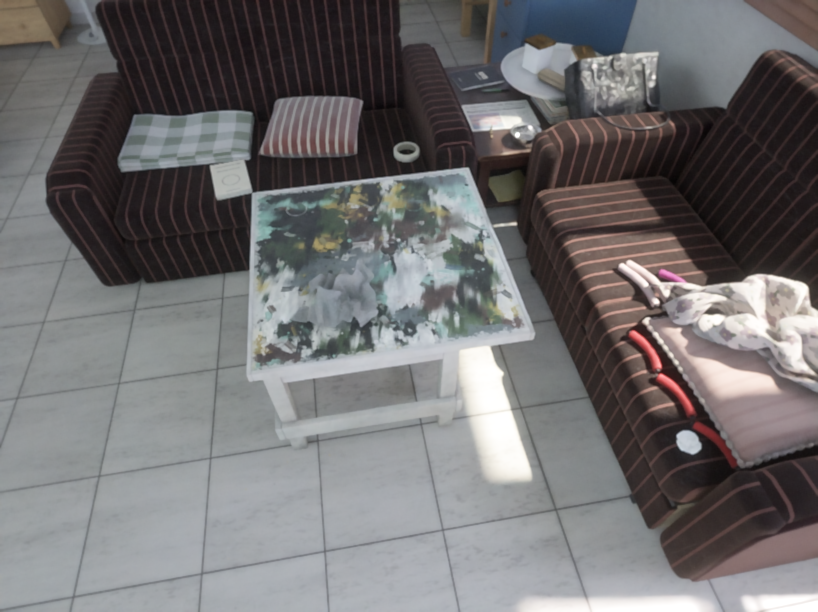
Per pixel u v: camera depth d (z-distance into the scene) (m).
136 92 2.148
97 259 1.949
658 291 1.547
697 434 1.273
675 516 1.399
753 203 1.647
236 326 2.003
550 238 1.800
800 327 1.207
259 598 1.409
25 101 3.114
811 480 1.034
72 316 2.049
